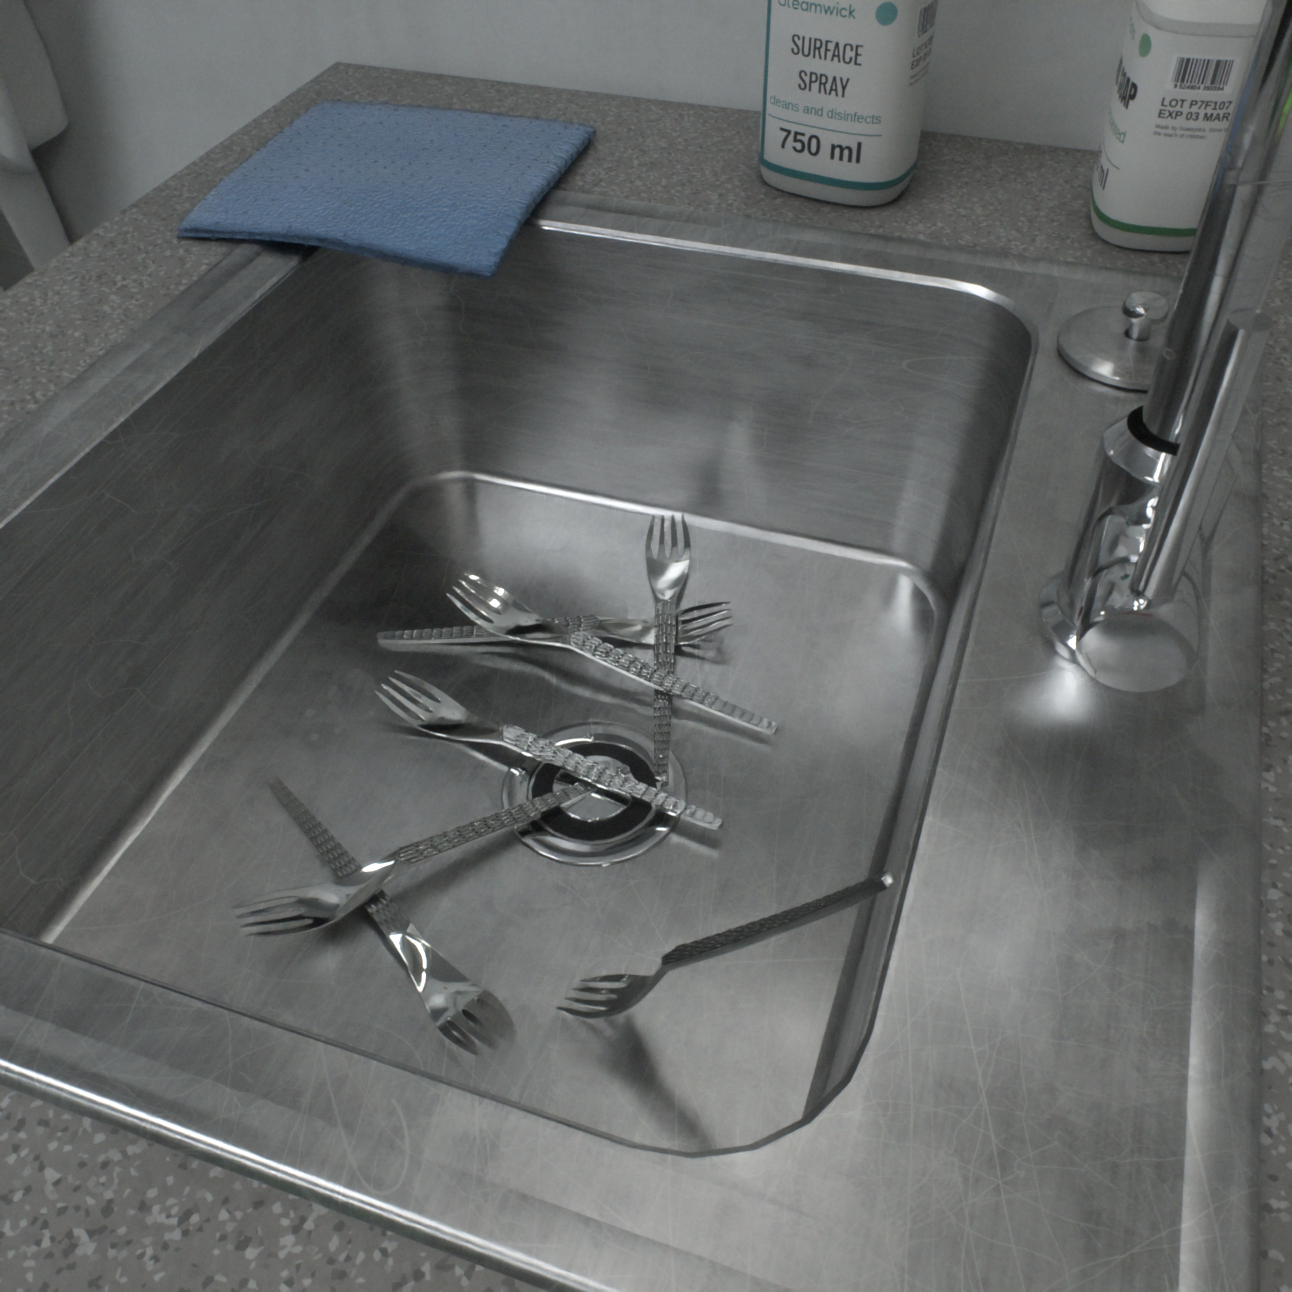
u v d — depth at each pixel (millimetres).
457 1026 525
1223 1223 294
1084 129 746
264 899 548
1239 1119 312
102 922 565
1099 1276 288
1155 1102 317
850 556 739
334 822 604
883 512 719
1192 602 360
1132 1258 291
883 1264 291
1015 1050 328
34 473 520
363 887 562
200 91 936
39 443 536
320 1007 533
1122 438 388
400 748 637
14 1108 324
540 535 759
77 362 587
